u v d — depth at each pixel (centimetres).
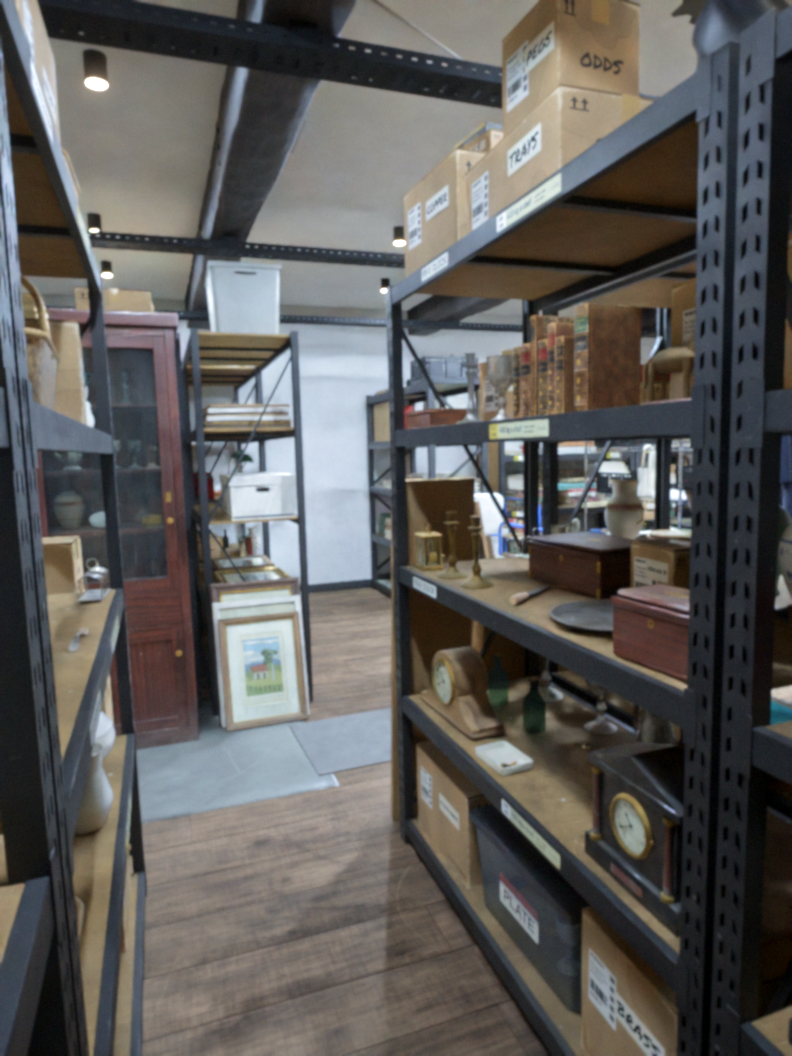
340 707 405.7
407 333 744.0
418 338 748.8
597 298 257.2
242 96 236.0
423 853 244.2
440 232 208.1
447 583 217.1
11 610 66.3
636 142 116.9
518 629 167.5
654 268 205.9
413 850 258.9
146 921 222.8
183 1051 173.4
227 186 315.3
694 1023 116.7
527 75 166.1
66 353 160.2
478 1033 176.7
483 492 589.1
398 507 248.2
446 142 335.8
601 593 188.7
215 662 384.4
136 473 380.7
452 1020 181.0
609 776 145.8
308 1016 183.4
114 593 214.5
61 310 319.4
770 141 92.0
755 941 106.7
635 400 149.1
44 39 149.4
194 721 362.1
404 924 218.5
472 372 206.5
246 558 529.9
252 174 301.2
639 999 138.0
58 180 124.2
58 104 288.9
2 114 70.7
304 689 390.4
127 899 210.6
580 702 245.3
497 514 470.8
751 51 93.7
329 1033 177.9
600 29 158.2
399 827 275.0
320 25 196.9
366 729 371.2
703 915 113.2
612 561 189.1
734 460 101.3
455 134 327.4
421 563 243.8
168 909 228.5
